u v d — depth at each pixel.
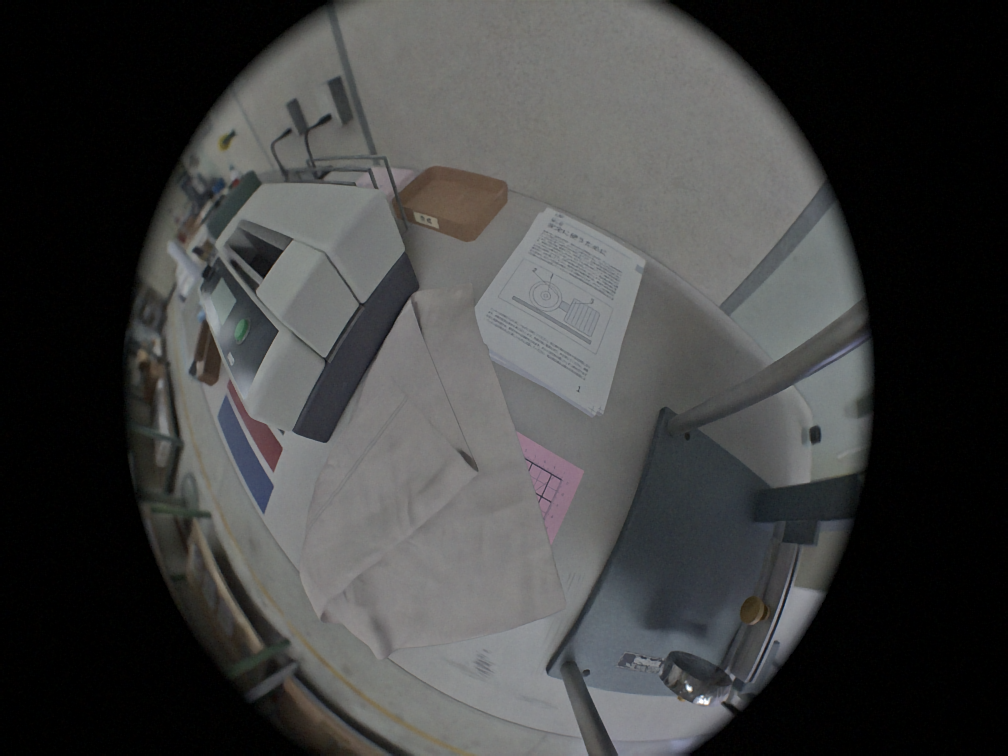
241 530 0.931
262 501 0.258
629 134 0.234
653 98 0.170
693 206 0.258
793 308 0.220
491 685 0.195
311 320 0.192
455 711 0.694
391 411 0.294
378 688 0.715
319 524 0.239
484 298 0.322
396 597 0.230
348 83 0.281
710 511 0.236
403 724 0.632
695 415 0.218
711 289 0.341
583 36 0.140
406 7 0.134
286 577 0.882
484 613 0.226
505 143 0.347
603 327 0.308
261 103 0.306
